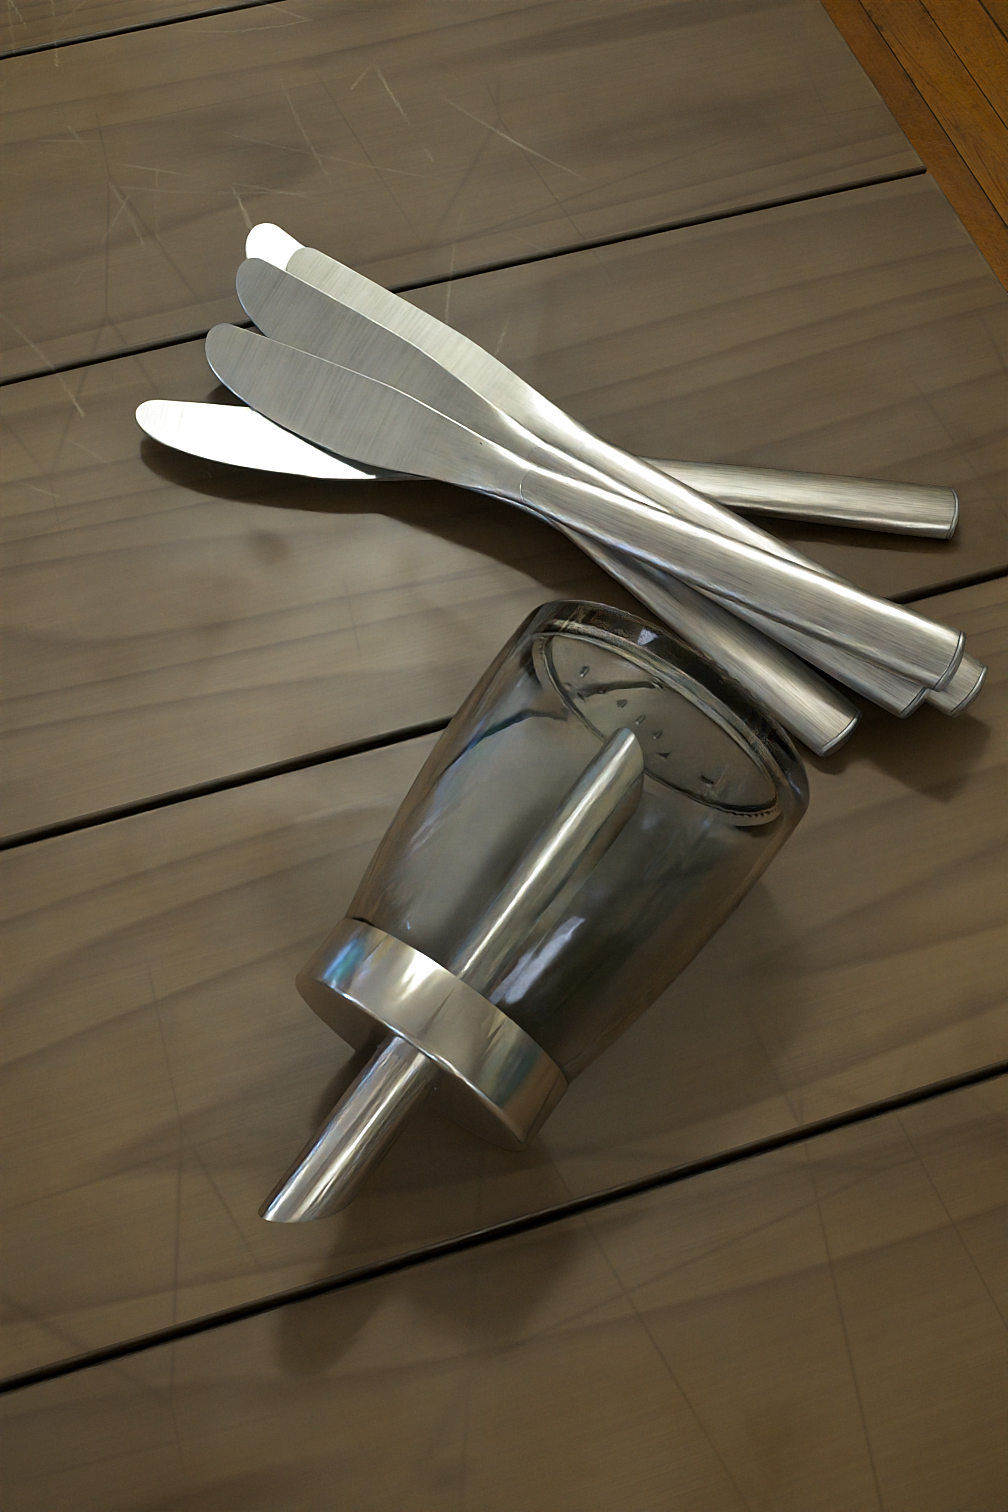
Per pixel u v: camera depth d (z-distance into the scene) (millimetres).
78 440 480
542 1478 351
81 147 538
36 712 438
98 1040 396
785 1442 354
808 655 430
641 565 447
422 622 452
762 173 534
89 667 444
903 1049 396
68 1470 351
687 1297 369
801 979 404
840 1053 396
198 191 528
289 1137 385
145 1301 368
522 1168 382
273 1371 361
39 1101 389
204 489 472
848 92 552
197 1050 395
